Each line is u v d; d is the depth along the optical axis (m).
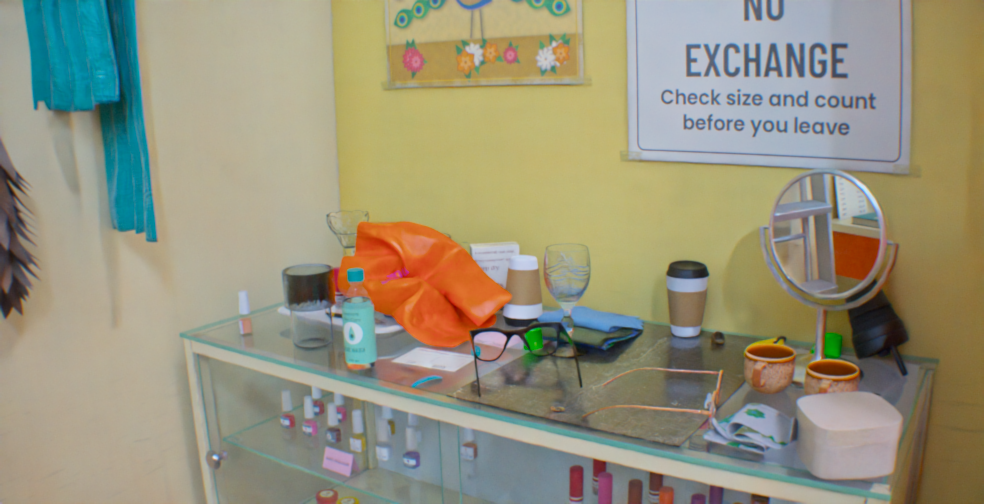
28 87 1.148
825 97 1.144
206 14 1.410
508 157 1.480
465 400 1.057
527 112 1.441
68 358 1.247
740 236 1.263
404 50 1.562
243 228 1.531
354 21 1.628
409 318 1.314
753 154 1.223
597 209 1.398
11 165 1.058
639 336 1.286
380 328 1.301
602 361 1.180
